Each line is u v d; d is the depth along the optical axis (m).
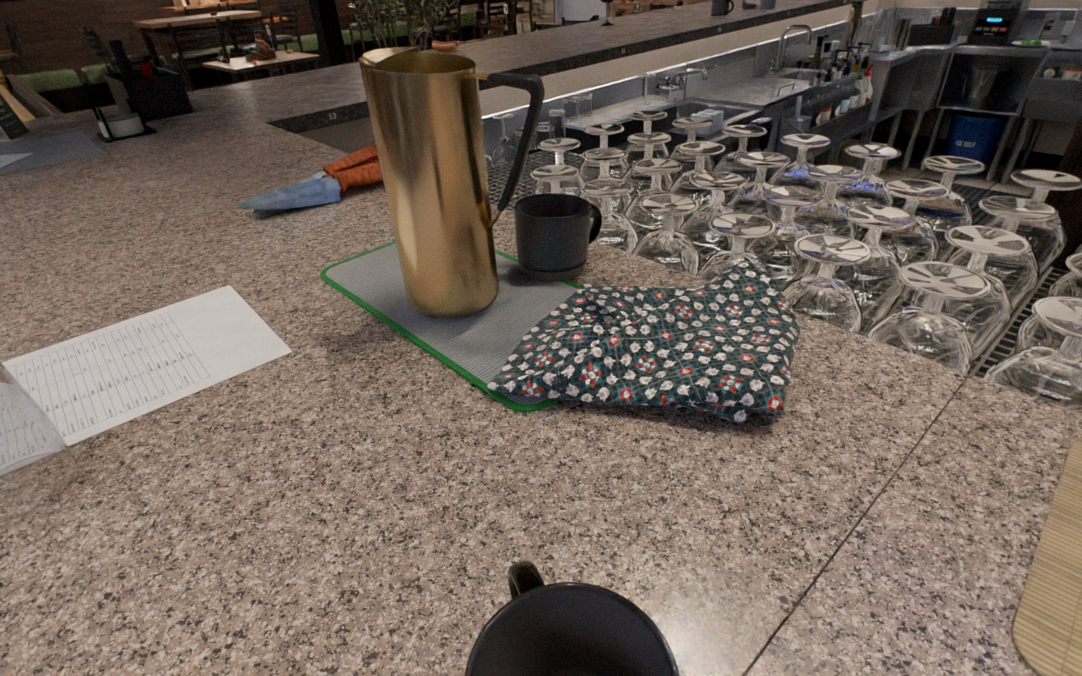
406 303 0.668
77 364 0.607
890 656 0.316
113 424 0.521
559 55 2.175
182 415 0.527
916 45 3.638
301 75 2.157
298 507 0.429
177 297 0.722
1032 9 3.554
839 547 0.375
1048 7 3.521
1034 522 0.379
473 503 0.421
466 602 0.357
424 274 0.594
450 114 0.513
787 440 0.454
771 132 2.685
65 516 0.435
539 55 2.205
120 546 0.409
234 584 0.378
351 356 0.589
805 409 0.483
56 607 0.372
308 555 0.393
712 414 0.485
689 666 0.318
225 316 0.673
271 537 0.407
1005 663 0.309
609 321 0.548
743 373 0.470
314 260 0.788
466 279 0.600
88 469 0.476
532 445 0.467
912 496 0.403
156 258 0.827
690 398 0.464
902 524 0.384
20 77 5.975
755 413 0.482
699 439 0.461
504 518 0.409
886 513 0.392
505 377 0.523
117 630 0.356
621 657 0.287
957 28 3.645
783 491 0.413
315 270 0.762
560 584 0.275
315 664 0.331
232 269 0.780
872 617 0.334
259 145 1.328
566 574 0.369
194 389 0.558
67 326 0.678
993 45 3.467
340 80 2.009
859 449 0.442
